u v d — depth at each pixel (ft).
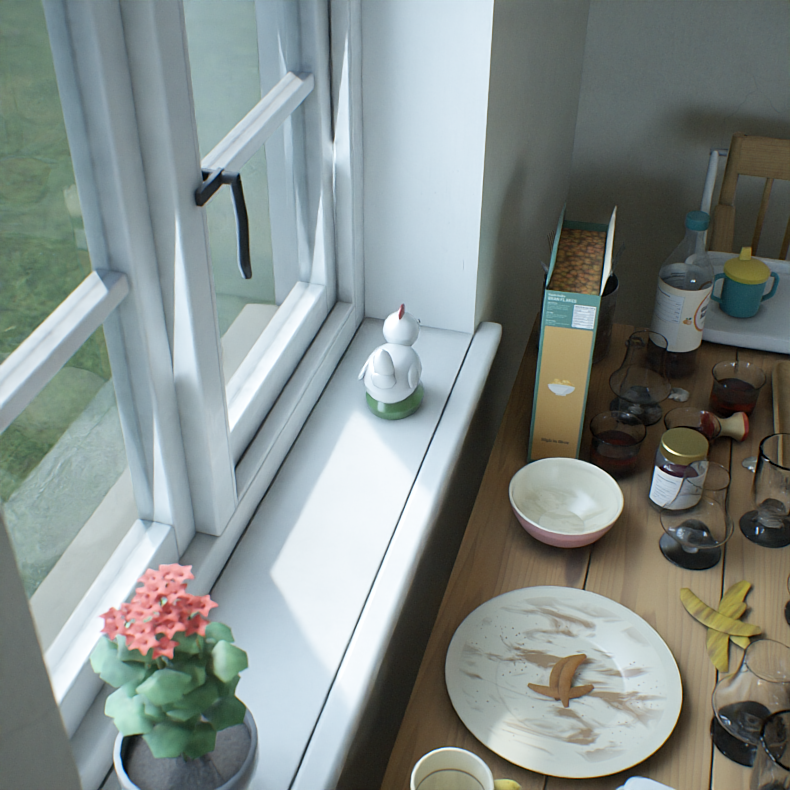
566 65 6.823
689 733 3.976
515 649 4.257
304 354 4.655
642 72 7.736
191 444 3.534
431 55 4.333
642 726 3.930
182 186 3.000
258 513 4.084
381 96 4.495
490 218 4.954
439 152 4.571
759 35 7.372
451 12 4.209
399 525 4.042
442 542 5.240
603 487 4.821
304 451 4.372
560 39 6.304
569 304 4.606
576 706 4.045
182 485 3.584
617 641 4.259
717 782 3.816
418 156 4.609
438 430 4.488
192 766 2.866
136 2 2.671
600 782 3.814
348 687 3.450
